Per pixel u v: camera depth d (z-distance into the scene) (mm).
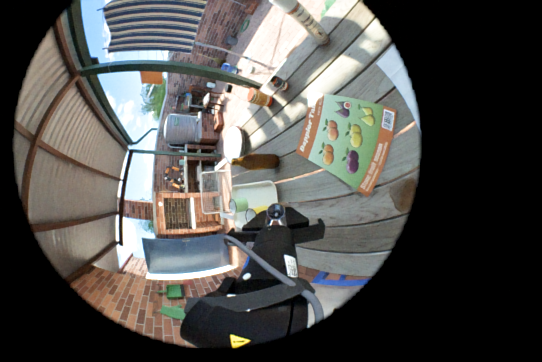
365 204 90
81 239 436
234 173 746
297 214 144
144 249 1489
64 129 463
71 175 585
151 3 246
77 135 681
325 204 202
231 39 2193
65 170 490
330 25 107
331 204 184
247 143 630
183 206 2813
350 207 127
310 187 264
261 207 418
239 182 677
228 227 2228
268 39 1240
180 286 640
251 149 591
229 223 2210
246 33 1824
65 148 503
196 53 2817
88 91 704
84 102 696
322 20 121
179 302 389
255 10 1336
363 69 83
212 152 3376
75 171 659
